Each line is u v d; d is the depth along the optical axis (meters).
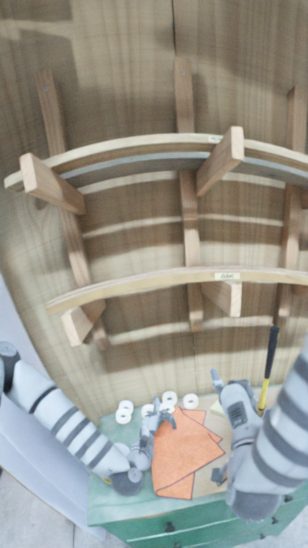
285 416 0.175
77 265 0.344
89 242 0.328
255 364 0.769
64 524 1.335
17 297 0.354
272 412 0.198
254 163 0.171
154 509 0.521
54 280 0.370
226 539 0.965
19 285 0.332
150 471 0.593
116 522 0.509
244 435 0.305
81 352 0.564
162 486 0.548
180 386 0.776
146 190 0.257
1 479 1.580
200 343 0.656
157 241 0.378
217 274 0.312
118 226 0.319
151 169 0.186
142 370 0.682
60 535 1.280
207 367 0.737
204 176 0.204
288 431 0.177
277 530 1.122
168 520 0.604
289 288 0.514
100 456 0.390
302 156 0.121
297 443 0.176
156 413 0.549
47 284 0.369
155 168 0.184
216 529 0.787
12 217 0.176
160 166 0.179
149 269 0.435
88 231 0.303
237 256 0.448
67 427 0.353
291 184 0.250
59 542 1.247
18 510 1.383
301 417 0.161
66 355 0.553
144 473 0.589
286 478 0.202
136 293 0.479
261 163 0.170
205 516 0.644
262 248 0.433
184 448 0.624
